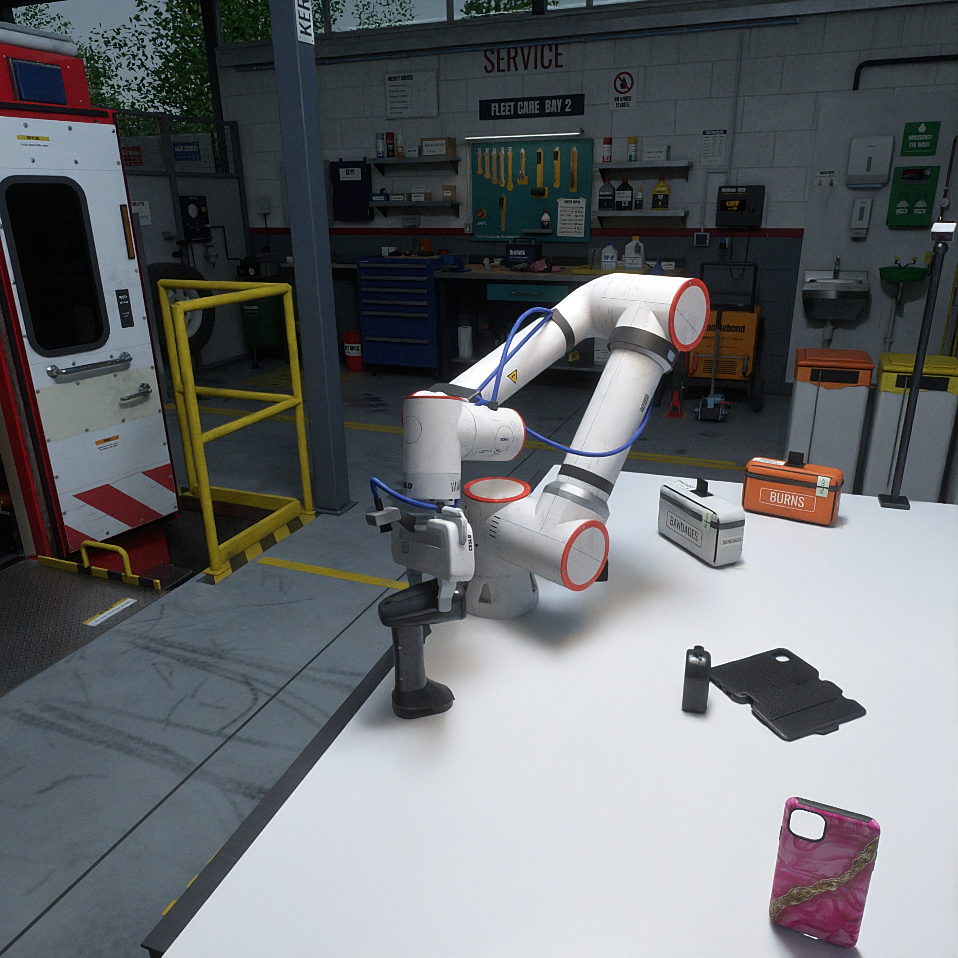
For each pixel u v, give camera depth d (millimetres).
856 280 5153
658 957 728
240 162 6681
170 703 2284
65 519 3213
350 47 5968
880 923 759
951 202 4903
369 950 739
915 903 780
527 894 795
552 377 6291
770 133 5153
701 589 1404
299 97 3034
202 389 3653
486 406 1102
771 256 5394
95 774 2005
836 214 5161
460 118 5882
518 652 1218
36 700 2306
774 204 5282
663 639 1248
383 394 5852
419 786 943
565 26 5358
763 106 5117
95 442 3268
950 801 909
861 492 3647
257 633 2646
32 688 2364
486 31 5561
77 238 3195
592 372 6151
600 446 1208
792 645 1227
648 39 5239
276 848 856
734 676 1129
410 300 6039
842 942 731
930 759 977
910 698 1095
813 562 1501
